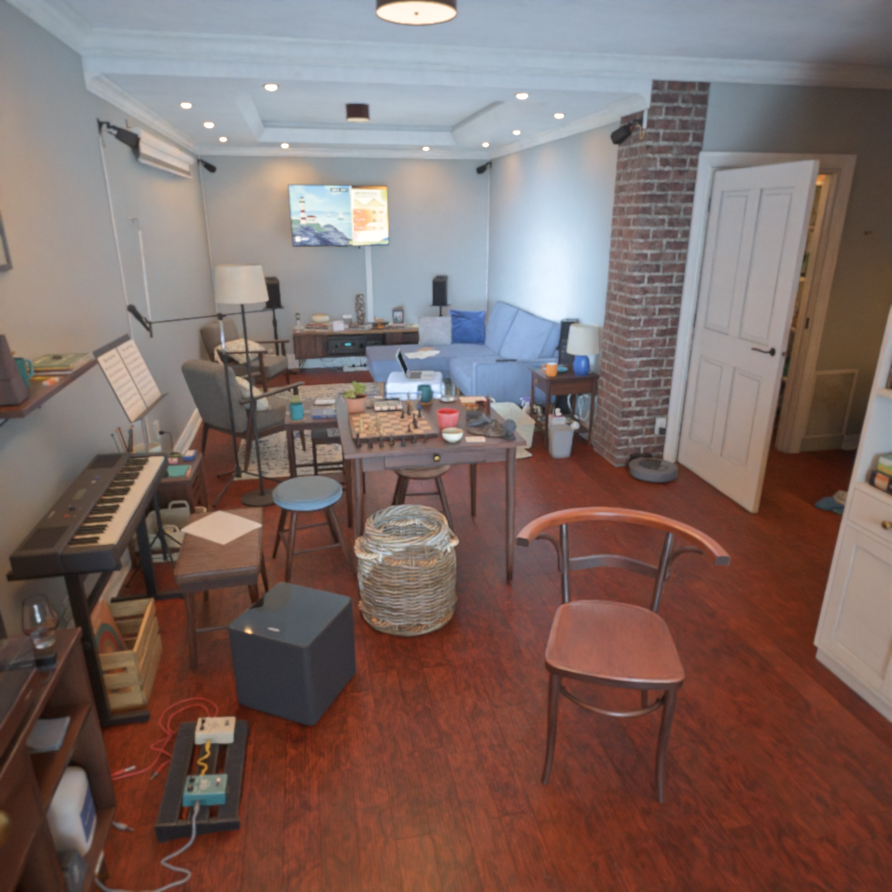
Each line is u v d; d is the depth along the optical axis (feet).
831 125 13.923
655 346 14.824
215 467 15.663
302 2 9.325
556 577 10.871
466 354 21.914
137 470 8.978
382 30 10.738
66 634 5.187
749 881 5.902
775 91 13.439
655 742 7.462
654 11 9.765
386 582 9.091
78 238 10.134
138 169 14.263
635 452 15.647
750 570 11.075
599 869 6.013
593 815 6.555
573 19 10.155
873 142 14.244
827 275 15.059
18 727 4.243
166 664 8.776
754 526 12.642
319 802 6.706
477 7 9.562
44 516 7.517
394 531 10.225
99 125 11.554
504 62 12.110
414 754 7.302
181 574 8.159
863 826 6.432
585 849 6.204
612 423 15.664
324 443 13.627
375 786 6.893
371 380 23.934
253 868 6.028
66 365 7.743
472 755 7.287
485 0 9.253
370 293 25.574
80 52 10.750
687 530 6.879
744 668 8.679
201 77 11.414
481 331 23.430
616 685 6.282
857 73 13.502
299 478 11.055
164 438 14.896
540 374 16.520
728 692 8.242
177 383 16.755
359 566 9.565
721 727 7.679
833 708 7.972
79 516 7.516
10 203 7.843
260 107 18.303
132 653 7.735
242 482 14.777
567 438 16.056
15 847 4.033
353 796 6.786
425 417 10.874
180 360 17.349
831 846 6.228
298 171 23.672
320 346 24.473
